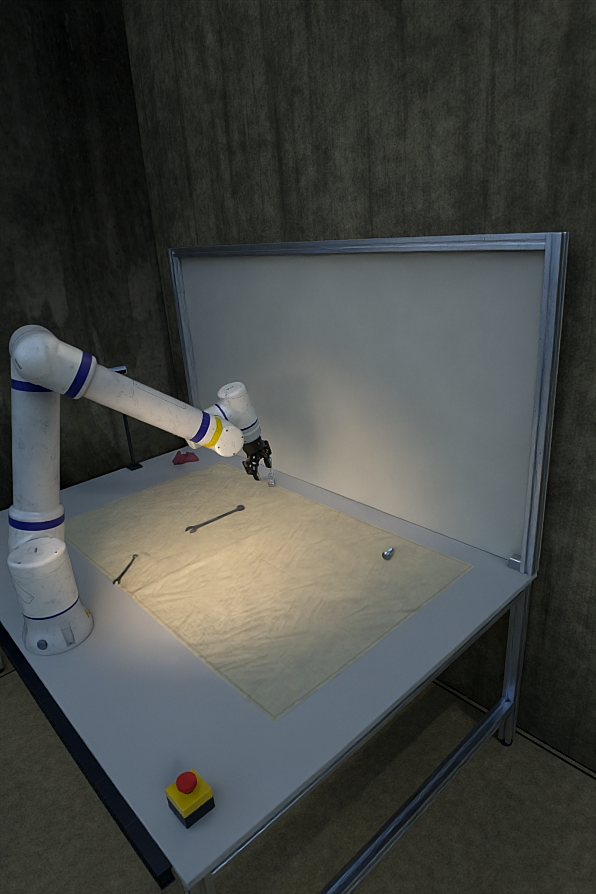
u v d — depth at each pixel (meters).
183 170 2.622
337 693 1.374
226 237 2.532
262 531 2.130
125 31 2.645
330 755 1.211
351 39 1.762
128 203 2.854
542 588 1.843
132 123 2.772
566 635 1.826
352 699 1.353
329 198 2.026
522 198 1.524
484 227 1.630
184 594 1.799
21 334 1.485
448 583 1.754
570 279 1.495
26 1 2.344
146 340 3.093
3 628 1.699
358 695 1.363
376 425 2.107
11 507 1.666
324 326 2.154
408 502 2.103
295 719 1.309
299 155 2.070
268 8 1.968
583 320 1.501
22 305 2.627
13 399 1.559
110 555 2.052
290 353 2.345
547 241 1.420
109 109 2.683
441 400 1.858
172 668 1.493
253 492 2.460
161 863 1.019
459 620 1.590
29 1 2.351
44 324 2.714
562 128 1.396
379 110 1.767
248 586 1.816
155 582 1.857
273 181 2.209
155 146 2.733
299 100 1.992
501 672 2.080
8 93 2.385
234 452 1.744
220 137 2.363
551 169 1.446
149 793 1.153
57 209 2.633
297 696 1.373
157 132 2.687
